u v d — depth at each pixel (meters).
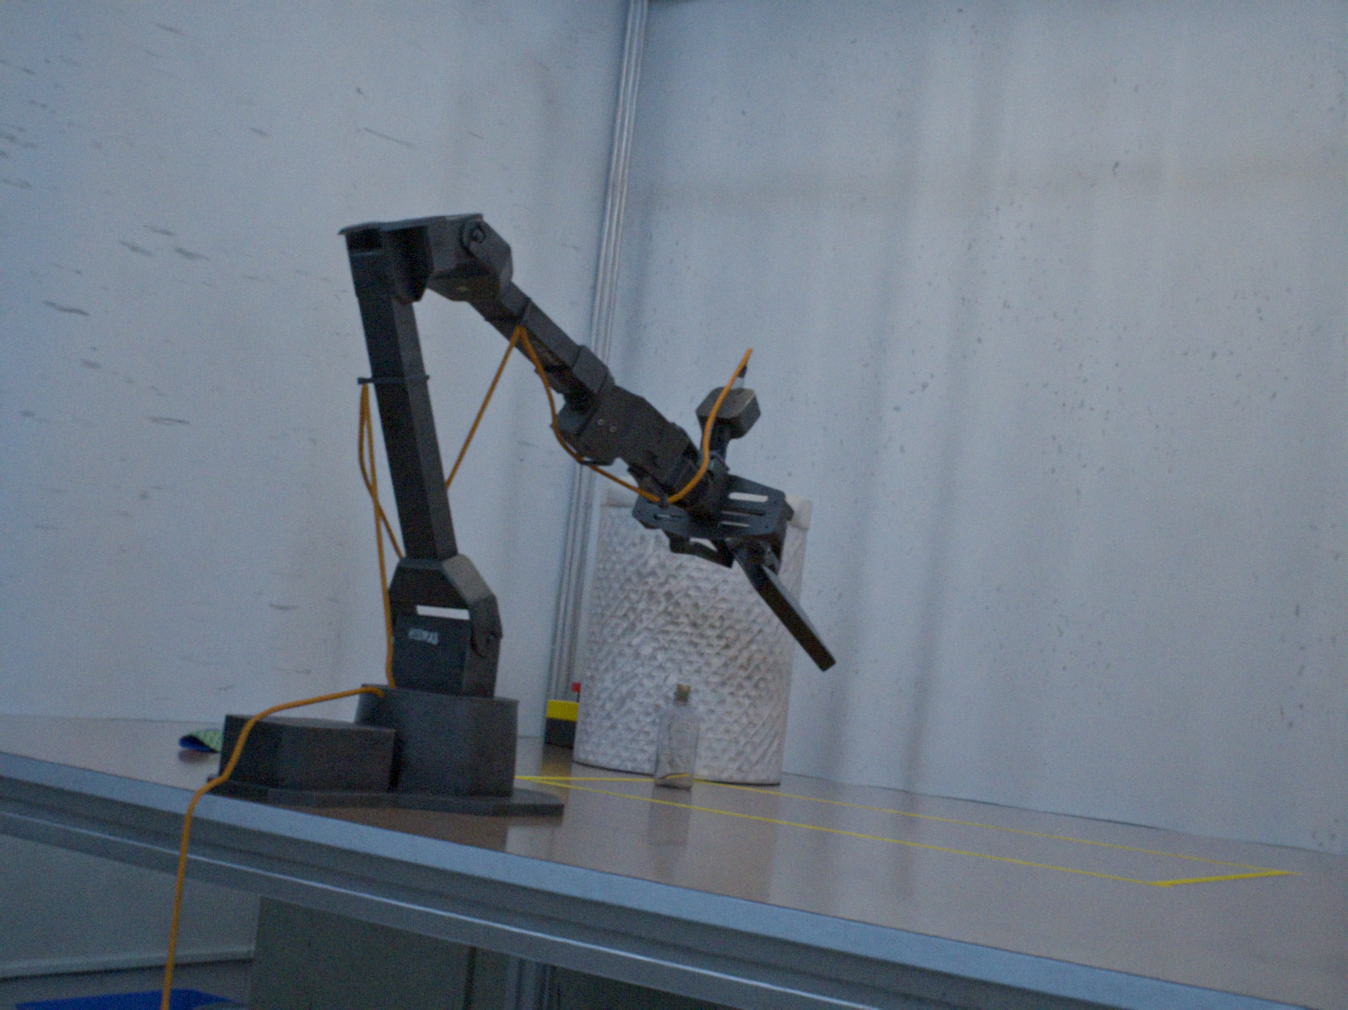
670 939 1.216
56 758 1.586
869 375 2.486
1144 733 2.241
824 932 1.144
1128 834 2.057
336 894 1.377
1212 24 2.283
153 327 2.151
